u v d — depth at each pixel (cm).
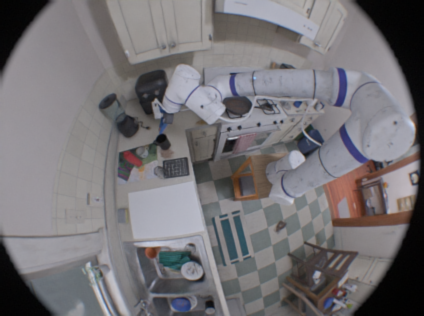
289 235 123.0
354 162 14.2
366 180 106.2
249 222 137.1
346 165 16.8
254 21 53.9
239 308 65.2
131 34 37.0
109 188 63.2
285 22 30.0
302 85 23.1
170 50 54.0
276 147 182.5
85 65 41.9
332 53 63.2
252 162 87.6
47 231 14.6
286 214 136.9
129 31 34.9
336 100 17.4
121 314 19.5
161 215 62.9
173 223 61.1
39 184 17.4
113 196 65.1
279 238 123.2
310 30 29.2
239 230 133.0
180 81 34.9
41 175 19.1
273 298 78.3
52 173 25.0
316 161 27.9
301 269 93.7
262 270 105.0
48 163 23.5
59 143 30.5
